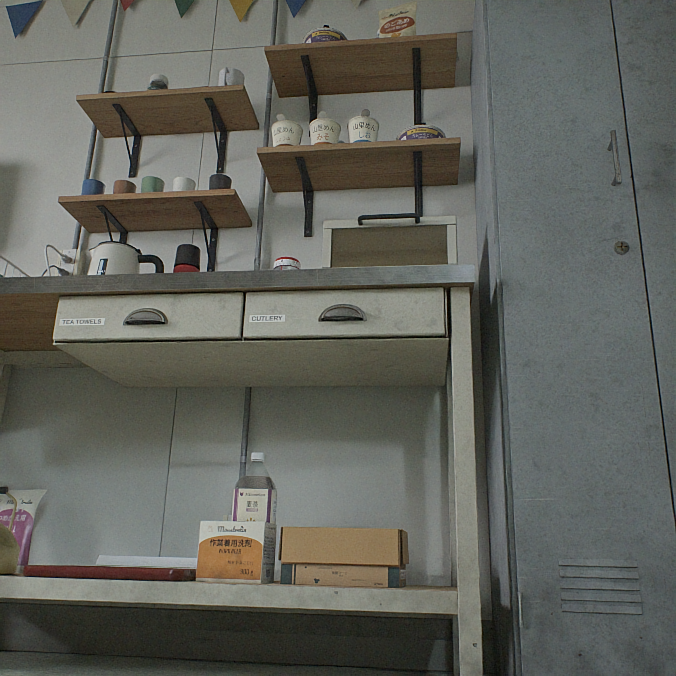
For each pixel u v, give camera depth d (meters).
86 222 2.124
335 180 2.076
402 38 2.012
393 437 1.865
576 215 1.481
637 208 1.469
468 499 1.308
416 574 1.746
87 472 1.944
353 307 1.442
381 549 1.439
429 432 1.856
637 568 1.246
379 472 1.839
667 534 1.258
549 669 1.213
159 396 1.989
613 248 1.446
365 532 1.457
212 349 1.541
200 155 2.238
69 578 1.448
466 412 1.362
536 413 1.357
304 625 1.741
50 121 2.362
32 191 2.277
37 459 1.975
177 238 2.150
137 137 2.286
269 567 1.509
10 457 1.988
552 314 1.418
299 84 2.201
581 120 1.553
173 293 1.529
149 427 1.963
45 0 2.545
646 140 1.516
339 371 1.688
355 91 2.227
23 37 2.500
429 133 1.956
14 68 2.459
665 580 1.234
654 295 1.403
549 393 1.367
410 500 1.806
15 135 2.361
